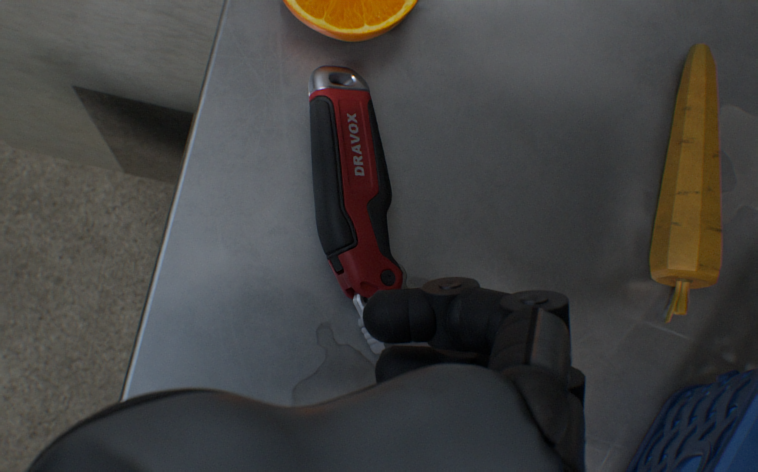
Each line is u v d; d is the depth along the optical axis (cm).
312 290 48.1
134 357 47.0
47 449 17.4
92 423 17.5
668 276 47.1
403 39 50.6
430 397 19.7
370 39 48.5
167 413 17.6
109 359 131.2
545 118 50.4
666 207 47.9
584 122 50.5
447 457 19.2
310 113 47.8
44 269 132.6
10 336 130.8
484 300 26.4
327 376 47.4
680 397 47.5
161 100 99.7
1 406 129.2
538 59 50.9
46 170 134.9
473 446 19.5
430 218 49.1
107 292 132.7
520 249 49.2
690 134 48.5
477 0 51.2
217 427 17.6
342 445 18.5
